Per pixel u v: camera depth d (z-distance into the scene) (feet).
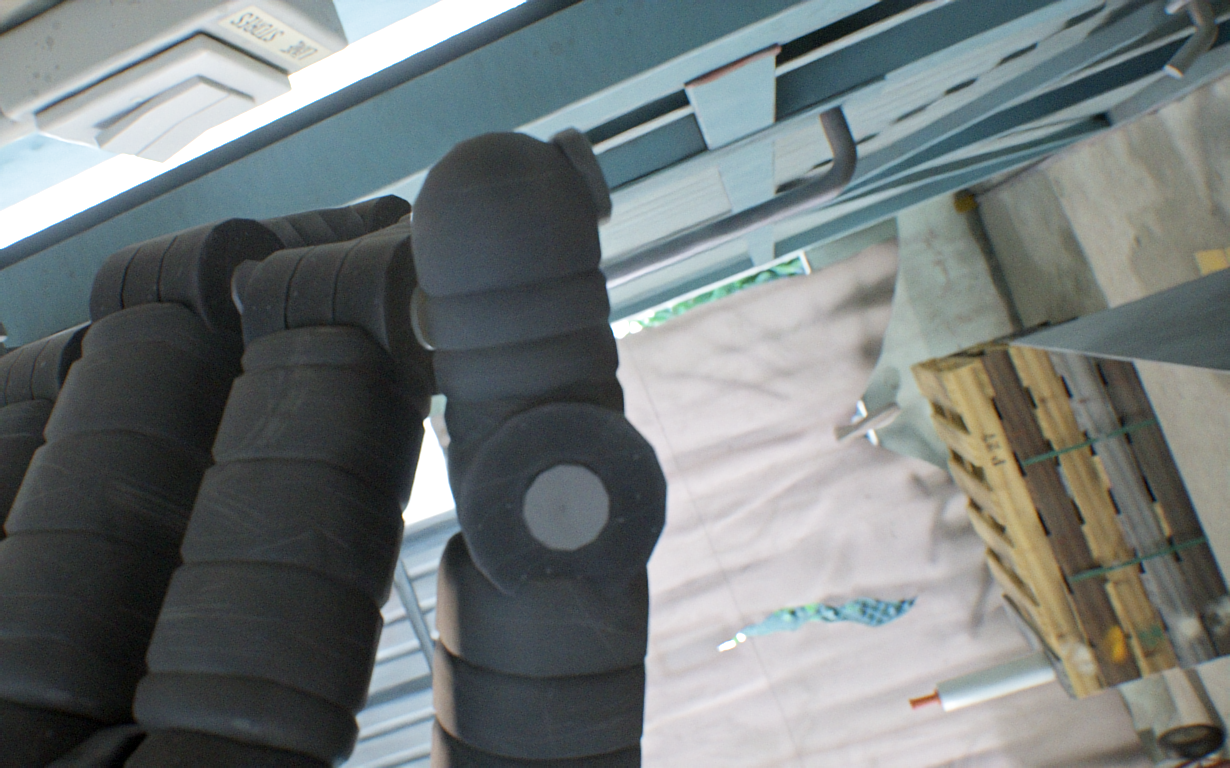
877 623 23.498
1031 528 12.515
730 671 18.015
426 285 0.291
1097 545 12.344
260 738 0.267
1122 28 3.673
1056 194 12.689
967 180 9.254
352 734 0.287
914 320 17.423
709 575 18.201
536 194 0.279
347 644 0.287
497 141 0.287
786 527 17.703
